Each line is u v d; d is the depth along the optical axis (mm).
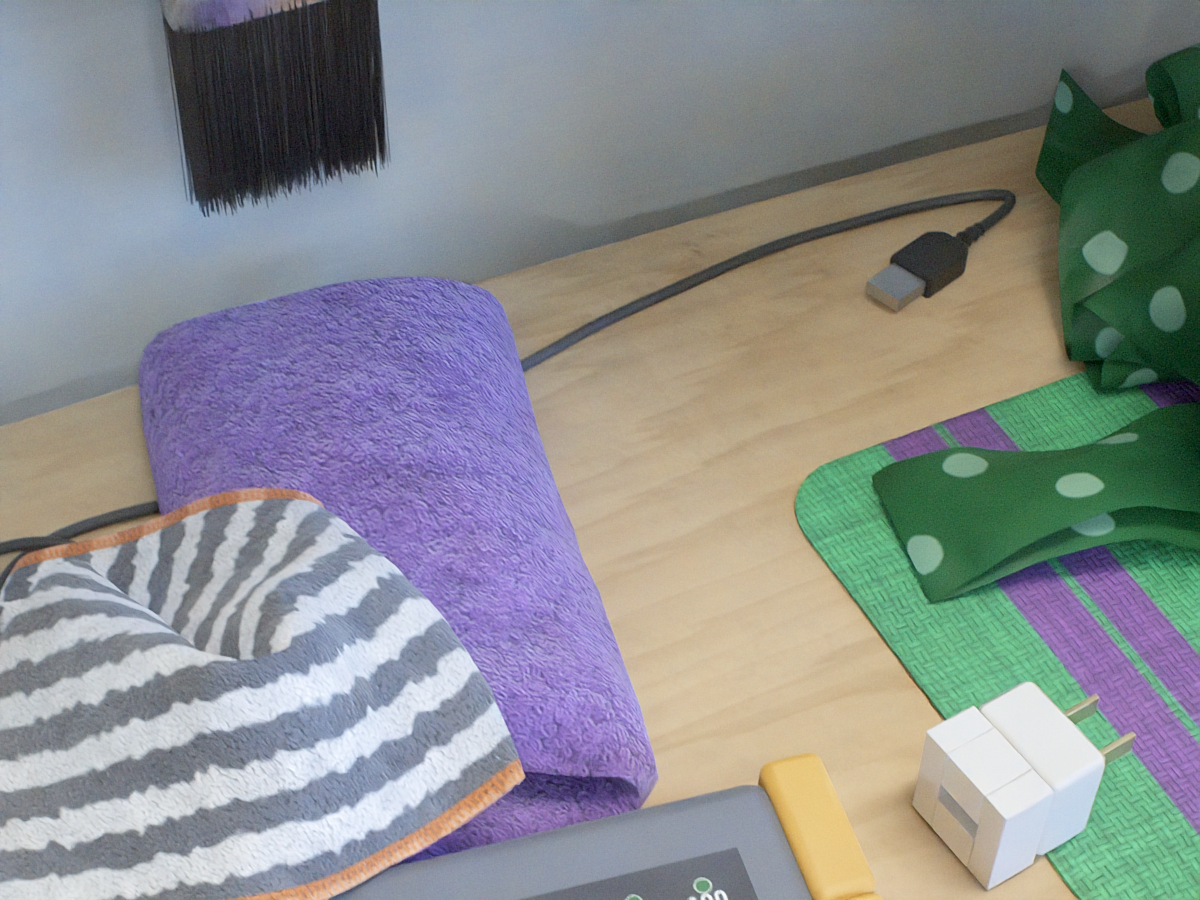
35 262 527
